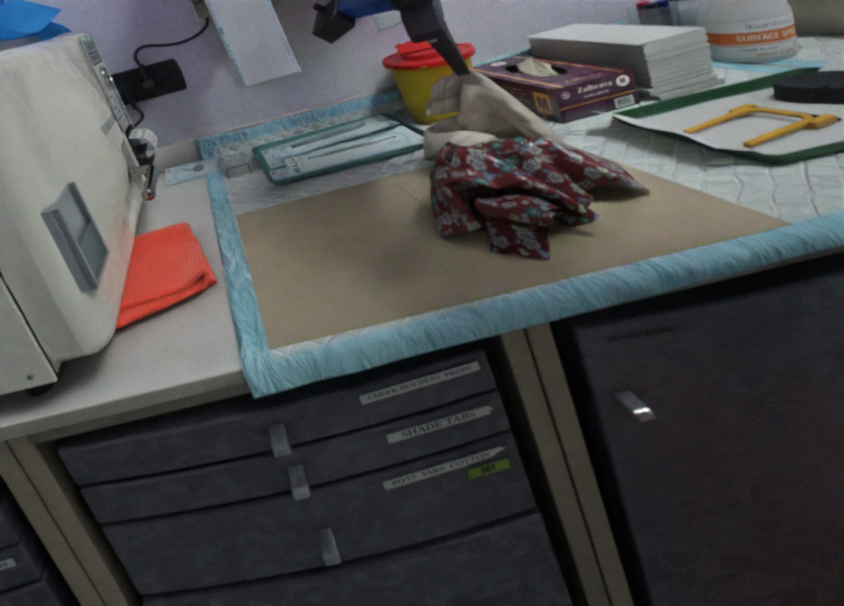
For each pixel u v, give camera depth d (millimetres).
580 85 640
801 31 735
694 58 638
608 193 471
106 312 392
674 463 411
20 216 355
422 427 396
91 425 395
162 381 387
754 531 423
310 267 481
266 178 737
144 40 861
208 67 873
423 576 421
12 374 378
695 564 434
